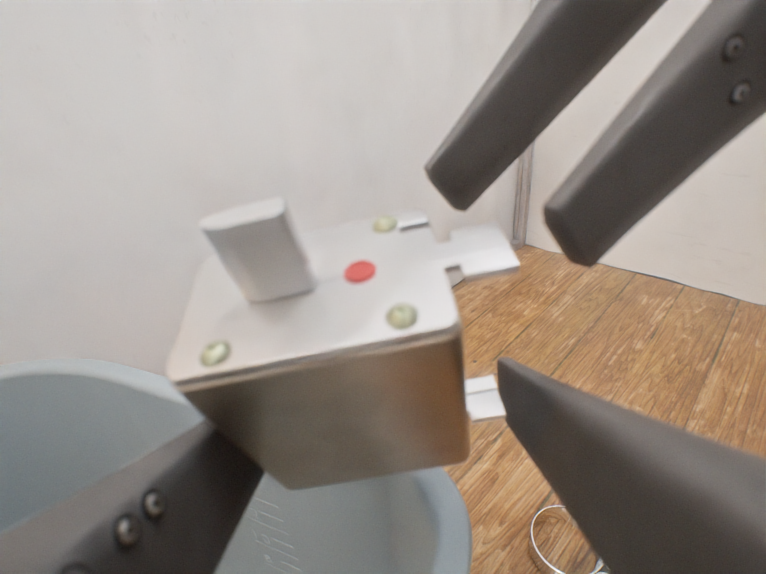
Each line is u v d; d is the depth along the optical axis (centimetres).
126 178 32.4
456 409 6.9
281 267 5.9
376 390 6.2
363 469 8.5
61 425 23.9
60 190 29.8
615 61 60.1
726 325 56.7
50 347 32.6
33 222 29.5
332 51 41.8
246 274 6.0
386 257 6.5
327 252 7.0
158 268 36.4
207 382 5.8
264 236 5.5
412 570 17.2
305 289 6.3
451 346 5.6
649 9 9.3
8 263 29.1
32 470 25.1
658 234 66.4
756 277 58.7
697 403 45.9
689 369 50.5
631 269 71.9
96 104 29.5
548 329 60.5
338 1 40.6
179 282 38.2
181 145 34.9
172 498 5.2
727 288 62.3
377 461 8.2
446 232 67.3
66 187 30.0
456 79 56.9
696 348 53.5
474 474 41.7
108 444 24.5
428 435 7.6
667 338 55.8
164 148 34.0
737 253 59.4
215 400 6.0
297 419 6.7
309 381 5.9
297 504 19.2
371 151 50.2
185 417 19.3
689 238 63.4
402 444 7.7
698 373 49.7
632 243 69.8
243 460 7.6
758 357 50.8
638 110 5.6
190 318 6.5
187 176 36.1
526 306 66.2
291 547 22.2
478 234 6.5
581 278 71.7
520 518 37.3
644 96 5.6
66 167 29.5
